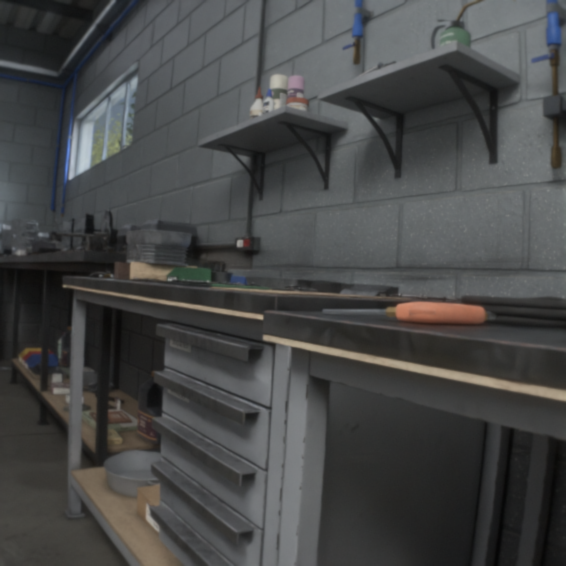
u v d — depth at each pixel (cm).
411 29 155.0
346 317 67.5
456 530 117.2
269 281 163.1
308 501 72.2
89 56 462.6
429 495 111.0
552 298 84.6
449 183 142.0
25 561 157.6
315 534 73.1
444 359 48.7
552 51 112.1
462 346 47.1
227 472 92.7
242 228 229.6
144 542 143.4
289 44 208.1
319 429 72.9
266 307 83.2
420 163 150.8
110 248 268.3
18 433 291.5
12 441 276.2
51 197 550.5
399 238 156.6
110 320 215.7
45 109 543.3
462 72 121.7
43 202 546.0
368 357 57.1
